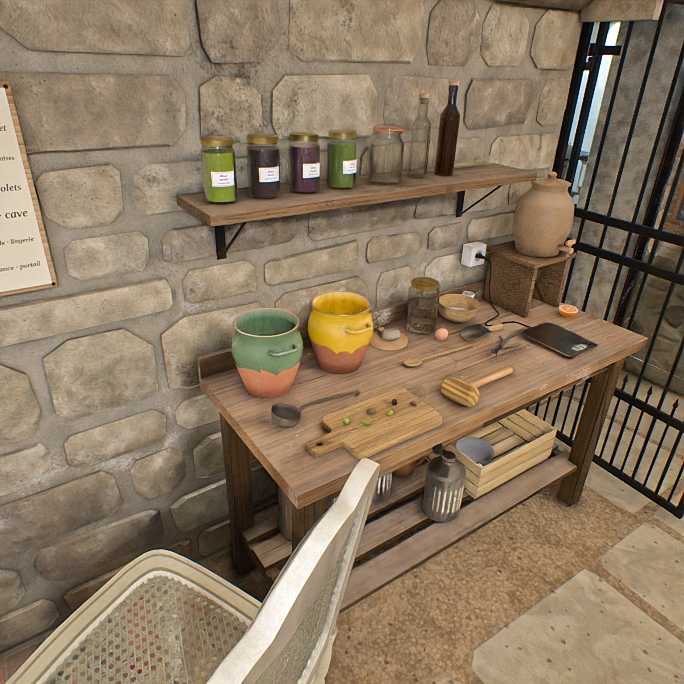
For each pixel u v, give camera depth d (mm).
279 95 1494
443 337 1929
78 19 1170
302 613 561
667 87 2790
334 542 583
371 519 2294
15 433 1460
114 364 1538
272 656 511
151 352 1592
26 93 1172
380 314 2008
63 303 1393
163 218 1468
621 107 3003
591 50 2119
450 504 1954
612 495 2463
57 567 1719
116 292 1461
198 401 1764
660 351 3271
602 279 3349
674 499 2453
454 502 1956
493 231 2254
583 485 2375
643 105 2907
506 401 1615
